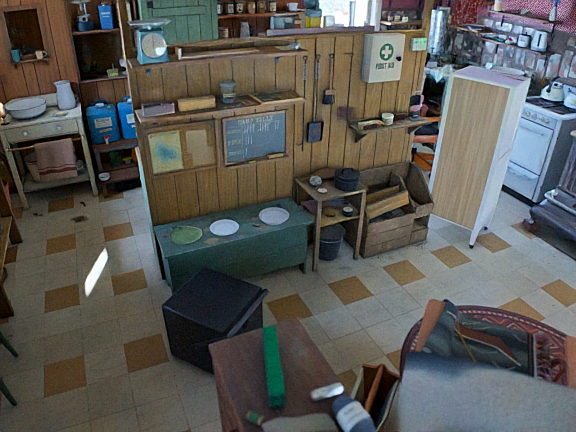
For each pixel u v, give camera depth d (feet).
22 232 11.344
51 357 7.747
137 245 10.901
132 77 7.389
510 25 13.843
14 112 11.154
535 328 8.410
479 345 5.938
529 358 5.680
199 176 8.886
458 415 3.784
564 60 12.380
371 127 9.545
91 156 13.819
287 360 4.620
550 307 8.946
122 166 13.653
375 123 9.547
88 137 13.487
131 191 13.377
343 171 9.379
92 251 10.653
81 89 12.704
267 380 4.210
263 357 4.654
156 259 10.326
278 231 8.934
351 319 8.739
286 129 9.136
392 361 7.802
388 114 9.853
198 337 7.122
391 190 10.606
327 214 9.670
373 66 8.972
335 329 8.503
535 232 11.421
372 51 8.784
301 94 8.937
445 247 10.903
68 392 7.107
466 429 3.827
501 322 8.585
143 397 7.093
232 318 6.993
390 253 10.684
